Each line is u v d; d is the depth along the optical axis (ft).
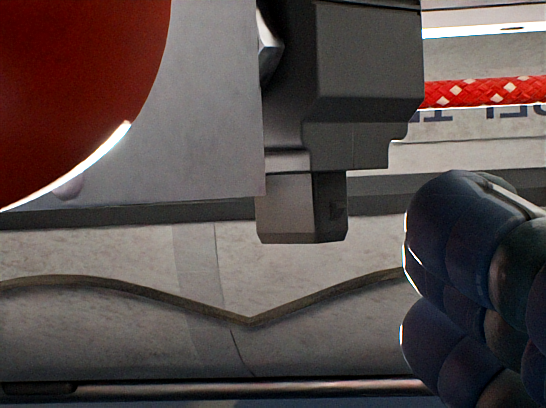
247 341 4.846
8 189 0.494
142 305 4.794
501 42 4.624
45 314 4.881
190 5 0.797
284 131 0.880
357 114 0.912
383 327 4.698
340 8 0.882
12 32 0.428
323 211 0.919
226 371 5.057
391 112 0.941
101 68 0.462
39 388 5.430
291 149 0.884
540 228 0.467
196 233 4.646
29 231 4.771
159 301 4.774
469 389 0.593
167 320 4.812
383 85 0.918
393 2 0.929
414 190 4.438
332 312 4.687
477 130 4.453
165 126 0.779
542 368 0.516
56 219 4.702
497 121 4.451
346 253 4.570
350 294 4.636
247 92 0.836
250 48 0.839
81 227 4.731
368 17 0.906
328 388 5.263
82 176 0.729
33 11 0.431
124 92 0.485
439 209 0.497
